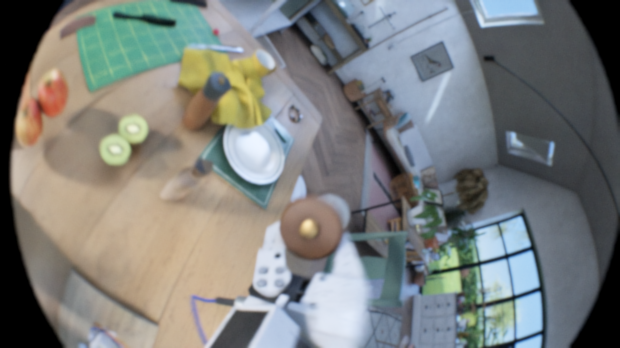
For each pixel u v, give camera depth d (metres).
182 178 0.286
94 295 0.148
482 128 3.518
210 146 0.433
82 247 0.167
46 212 0.116
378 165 3.652
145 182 0.299
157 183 0.318
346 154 2.735
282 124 0.676
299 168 0.675
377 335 1.971
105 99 0.248
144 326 0.195
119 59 0.272
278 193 0.567
